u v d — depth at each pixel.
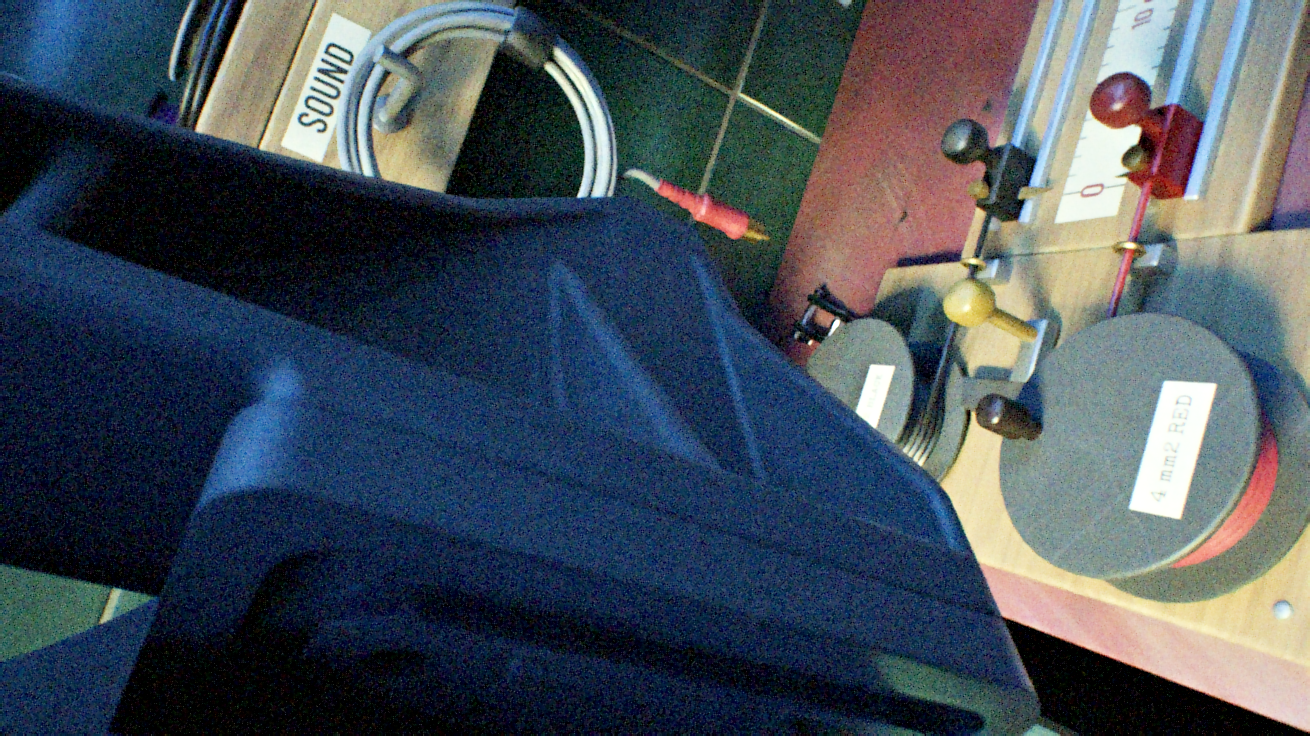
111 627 0.102
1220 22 0.391
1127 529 0.301
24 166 0.051
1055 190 0.443
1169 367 0.308
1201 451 0.288
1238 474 0.275
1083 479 0.322
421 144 0.334
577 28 0.617
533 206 0.099
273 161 0.063
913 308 0.508
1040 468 0.340
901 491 0.068
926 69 0.608
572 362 0.078
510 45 0.321
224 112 0.306
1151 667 0.339
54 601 0.503
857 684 0.054
